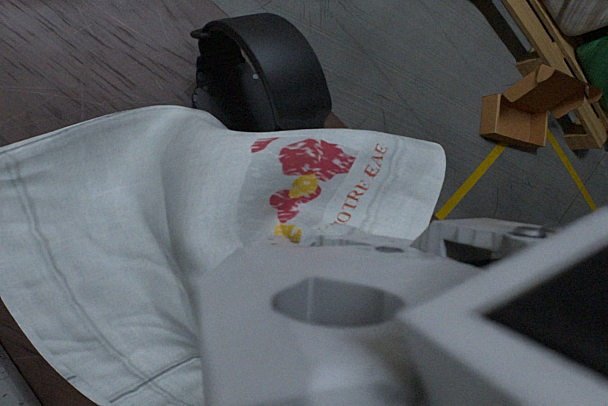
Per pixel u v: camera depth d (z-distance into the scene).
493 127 1.222
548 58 1.229
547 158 1.457
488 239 0.062
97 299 0.162
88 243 0.159
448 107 1.213
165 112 0.157
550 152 1.463
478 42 1.254
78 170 0.152
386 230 0.134
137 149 0.159
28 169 0.138
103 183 0.159
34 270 0.149
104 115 0.159
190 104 0.174
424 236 0.076
